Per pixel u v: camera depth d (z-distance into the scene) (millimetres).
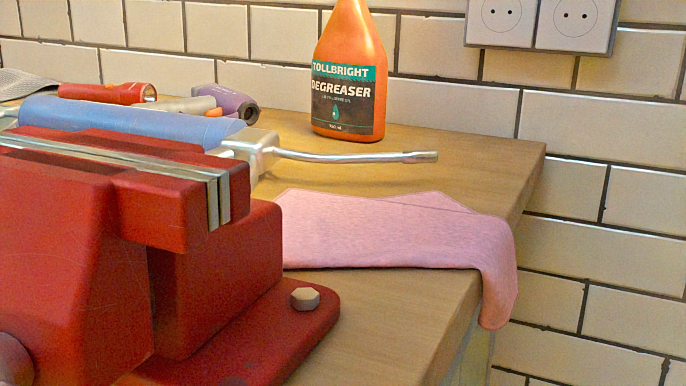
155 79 1087
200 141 659
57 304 259
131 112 699
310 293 388
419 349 373
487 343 884
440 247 501
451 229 542
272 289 408
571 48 771
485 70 862
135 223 264
